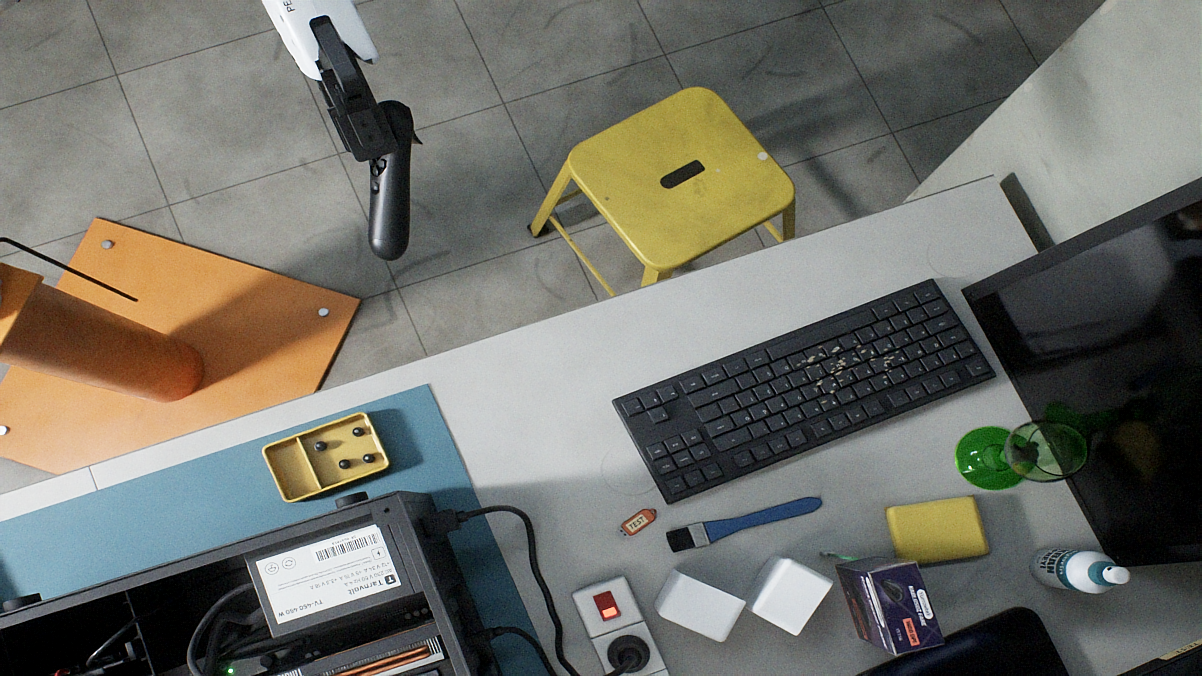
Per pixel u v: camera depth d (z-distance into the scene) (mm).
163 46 2102
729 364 1102
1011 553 1083
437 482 1090
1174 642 1067
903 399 1089
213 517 1080
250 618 978
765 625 1066
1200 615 1072
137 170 2048
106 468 1091
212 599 1062
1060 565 1007
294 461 1090
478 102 2084
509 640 1058
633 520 1077
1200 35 824
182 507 1082
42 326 1383
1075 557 989
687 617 977
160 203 2035
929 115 2089
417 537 897
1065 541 1086
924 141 2077
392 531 915
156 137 2062
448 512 951
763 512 1080
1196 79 849
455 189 2047
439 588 898
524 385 1113
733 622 978
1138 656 1063
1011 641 1053
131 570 1068
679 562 1078
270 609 900
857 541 1084
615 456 1099
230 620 1000
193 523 1079
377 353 1979
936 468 1100
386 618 1036
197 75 2090
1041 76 1049
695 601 980
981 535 1065
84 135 2062
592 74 2099
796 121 2083
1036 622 1058
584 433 1104
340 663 920
